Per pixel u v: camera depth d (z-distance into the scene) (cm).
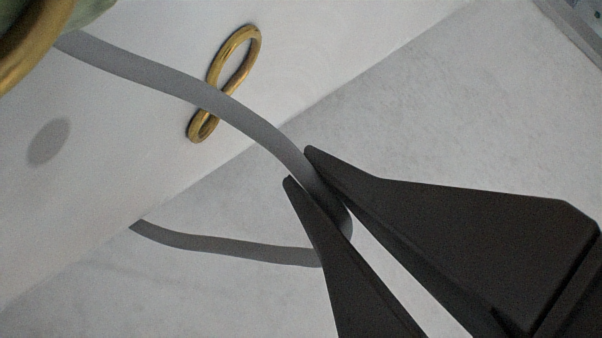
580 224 12.7
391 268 49.7
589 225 12.6
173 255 41.6
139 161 22.9
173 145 24.2
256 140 17.0
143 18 18.2
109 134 20.3
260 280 43.6
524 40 82.2
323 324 44.0
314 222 17.0
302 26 27.3
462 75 70.5
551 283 12.6
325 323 44.1
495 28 80.4
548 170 67.7
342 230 19.1
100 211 22.7
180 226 43.1
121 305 38.1
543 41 84.6
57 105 17.4
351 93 59.6
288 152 17.2
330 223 16.8
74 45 14.5
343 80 36.1
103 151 20.6
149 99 21.0
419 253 14.7
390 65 65.1
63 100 17.5
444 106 65.5
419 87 65.3
